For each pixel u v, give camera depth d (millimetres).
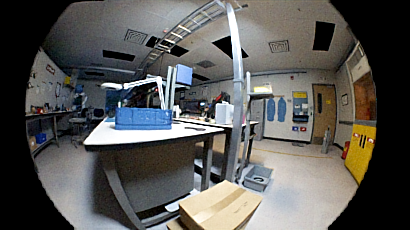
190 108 5991
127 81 5197
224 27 1518
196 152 1703
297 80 2496
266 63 2730
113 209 390
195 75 4636
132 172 376
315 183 571
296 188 672
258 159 1734
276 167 1317
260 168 1178
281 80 2926
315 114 2068
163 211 577
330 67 1336
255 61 2763
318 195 352
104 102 4339
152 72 4148
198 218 250
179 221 331
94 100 3866
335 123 1445
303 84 2349
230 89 4449
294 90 2613
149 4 821
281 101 2917
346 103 898
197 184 1066
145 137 382
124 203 270
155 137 400
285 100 2869
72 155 796
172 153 544
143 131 488
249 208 282
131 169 375
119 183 282
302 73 2320
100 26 863
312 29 662
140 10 904
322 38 671
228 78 4512
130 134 396
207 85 5391
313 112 2124
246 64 3085
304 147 1961
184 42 2129
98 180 664
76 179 434
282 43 1532
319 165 906
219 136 3839
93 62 2167
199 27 1225
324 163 877
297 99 2546
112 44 1653
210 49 2434
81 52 1317
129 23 1153
